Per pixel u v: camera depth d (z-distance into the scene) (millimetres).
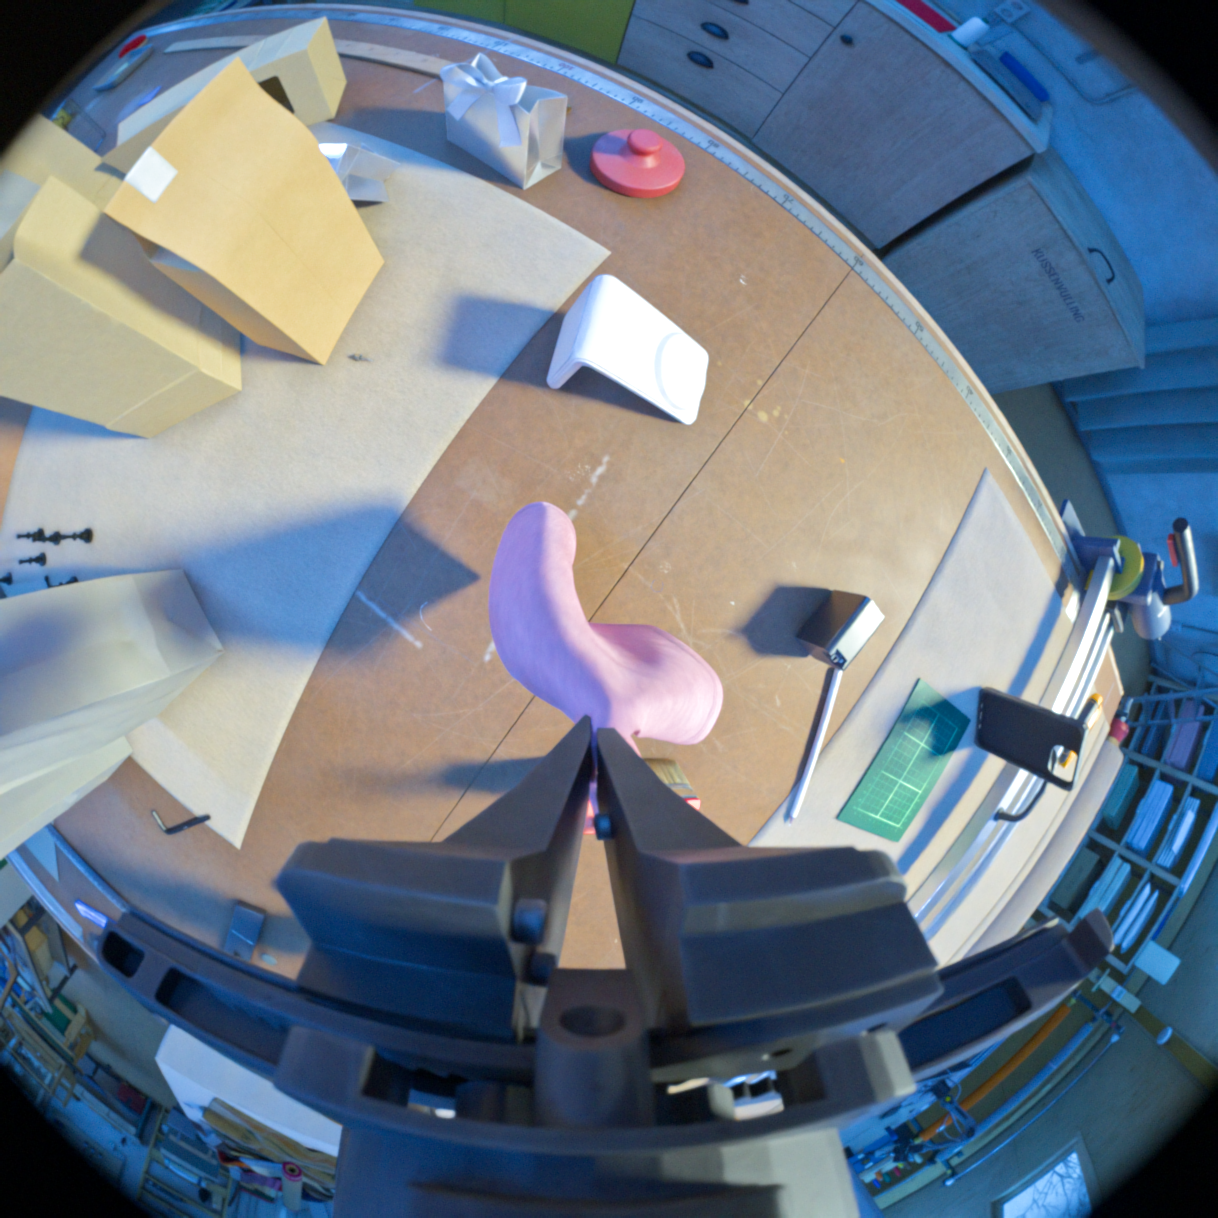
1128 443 1274
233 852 354
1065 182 562
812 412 398
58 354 116
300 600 341
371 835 380
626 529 384
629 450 375
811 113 836
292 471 325
